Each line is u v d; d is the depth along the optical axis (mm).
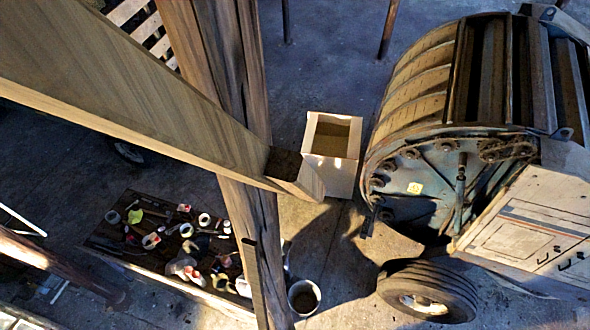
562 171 1784
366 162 2641
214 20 330
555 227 2115
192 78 397
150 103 157
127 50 137
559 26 2598
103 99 133
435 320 3121
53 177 4413
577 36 2612
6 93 163
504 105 2112
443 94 2300
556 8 2706
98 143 4741
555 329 3237
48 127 4944
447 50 2607
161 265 2801
